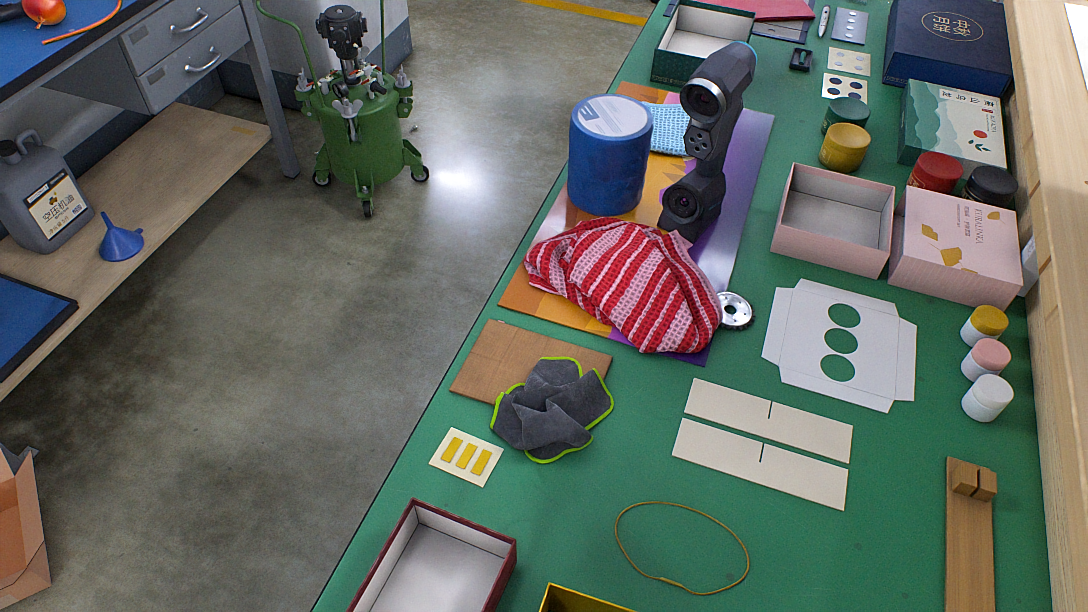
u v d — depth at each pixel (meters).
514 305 1.015
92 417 1.816
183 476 1.718
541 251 1.044
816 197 1.190
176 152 2.244
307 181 2.444
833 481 0.850
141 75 1.735
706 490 0.840
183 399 1.860
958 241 1.043
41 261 1.922
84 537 1.611
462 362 0.952
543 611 0.700
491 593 0.697
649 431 0.891
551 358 0.951
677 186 1.060
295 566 1.585
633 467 0.858
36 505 1.490
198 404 1.852
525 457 0.862
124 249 1.927
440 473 0.845
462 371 0.937
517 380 0.930
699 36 1.527
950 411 0.921
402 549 0.778
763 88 1.406
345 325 2.037
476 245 2.262
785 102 1.376
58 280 1.879
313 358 1.958
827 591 0.766
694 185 1.062
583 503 0.826
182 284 2.122
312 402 1.866
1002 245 1.040
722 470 0.856
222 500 1.681
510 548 0.727
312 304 2.085
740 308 1.019
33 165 1.825
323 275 2.161
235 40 2.001
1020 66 0.636
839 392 0.935
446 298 2.114
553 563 0.779
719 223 1.139
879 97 1.398
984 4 1.520
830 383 0.944
